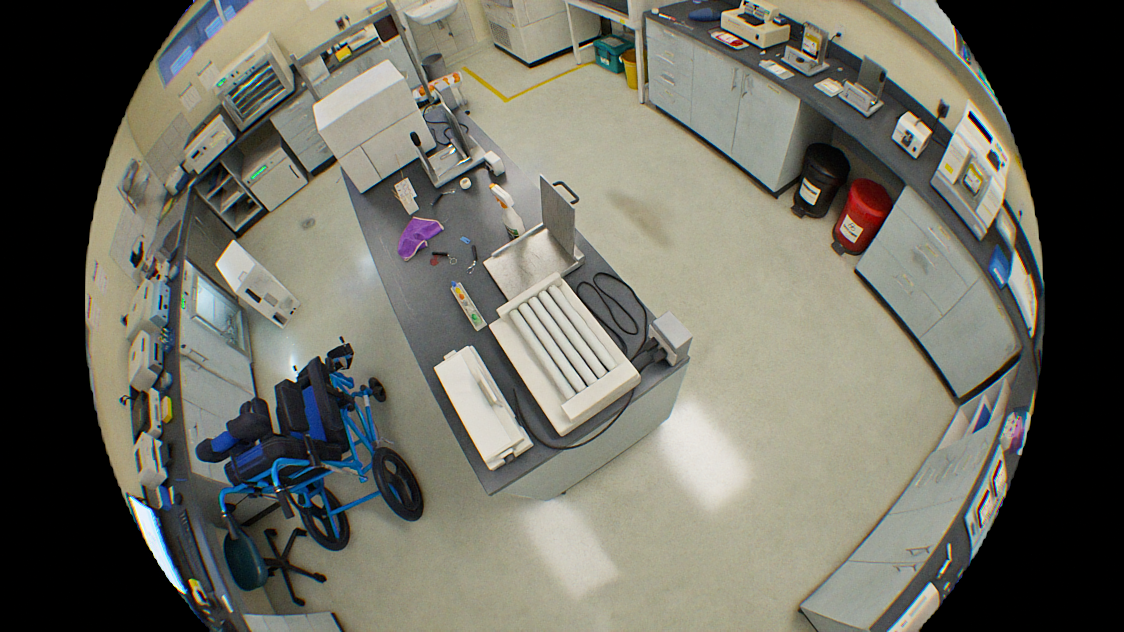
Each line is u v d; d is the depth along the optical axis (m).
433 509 1.927
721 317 2.187
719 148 2.622
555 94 3.358
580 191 2.755
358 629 1.603
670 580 1.610
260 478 1.170
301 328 2.606
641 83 2.943
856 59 1.723
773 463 1.783
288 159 3.099
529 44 3.397
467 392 1.160
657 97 2.858
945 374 1.631
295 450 1.248
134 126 1.741
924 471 1.327
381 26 1.637
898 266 1.727
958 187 1.196
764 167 2.338
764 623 1.398
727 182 2.620
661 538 1.716
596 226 2.595
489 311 1.367
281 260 2.985
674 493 1.809
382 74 1.531
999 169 0.909
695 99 2.508
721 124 2.447
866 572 1.099
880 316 2.008
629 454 1.933
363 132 1.545
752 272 2.282
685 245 2.434
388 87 1.460
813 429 1.816
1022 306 0.905
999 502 0.573
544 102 3.320
